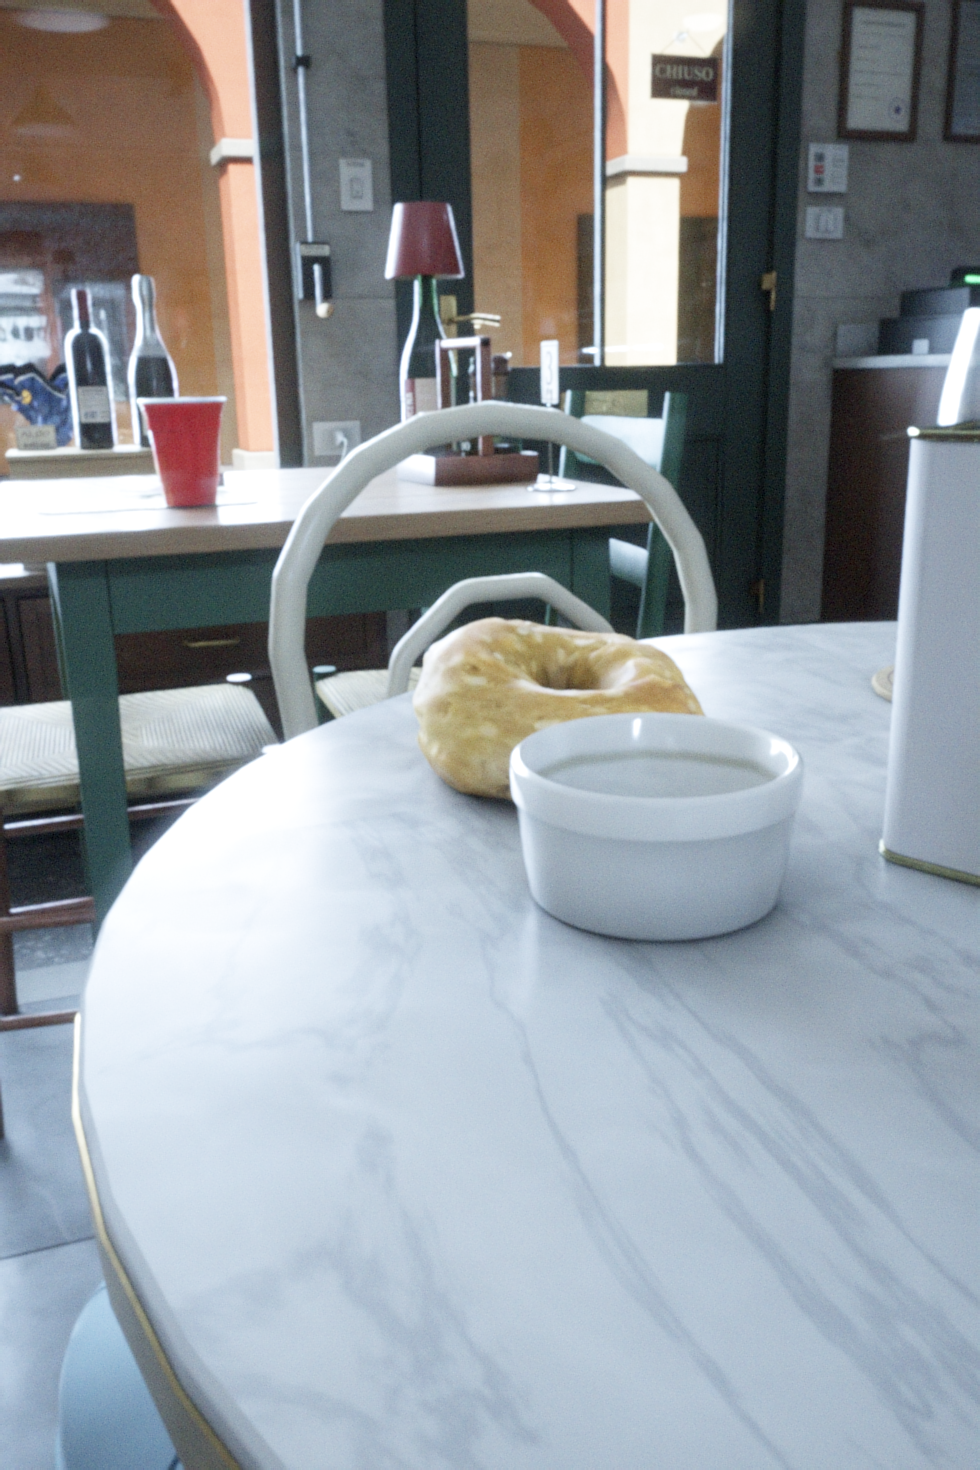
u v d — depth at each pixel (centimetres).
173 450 139.6
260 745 155.7
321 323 308.4
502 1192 23.1
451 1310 20.3
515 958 32.0
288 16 288.5
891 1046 27.5
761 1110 25.4
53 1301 127.8
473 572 142.2
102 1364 73.8
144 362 246.3
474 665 43.4
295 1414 18.4
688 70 323.1
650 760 38.3
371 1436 18.0
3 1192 145.2
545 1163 23.9
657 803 30.9
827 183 344.7
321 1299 20.6
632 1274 21.0
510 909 34.8
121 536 123.1
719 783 37.5
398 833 40.5
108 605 129.1
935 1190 22.8
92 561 127.4
